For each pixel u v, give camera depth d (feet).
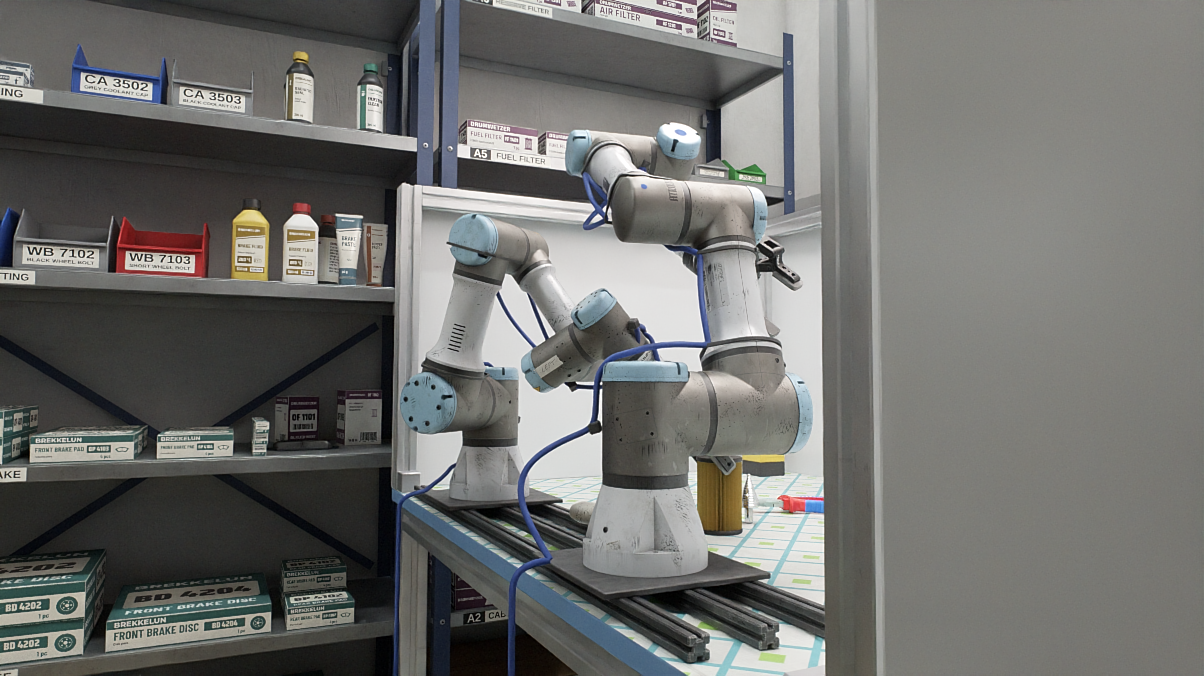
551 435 5.593
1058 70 1.624
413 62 7.190
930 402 1.424
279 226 6.692
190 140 5.928
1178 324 1.765
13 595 4.746
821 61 1.532
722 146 8.652
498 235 3.704
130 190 6.238
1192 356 1.783
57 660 4.803
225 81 6.566
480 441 4.093
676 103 8.320
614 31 6.618
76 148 6.017
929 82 1.460
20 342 5.889
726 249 2.933
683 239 3.012
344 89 6.971
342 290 5.593
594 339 3.405
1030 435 1.535
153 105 5.144
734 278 2.902
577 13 6.481
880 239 1.389
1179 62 1.814
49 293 5.902
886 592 1.358
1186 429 1.760
